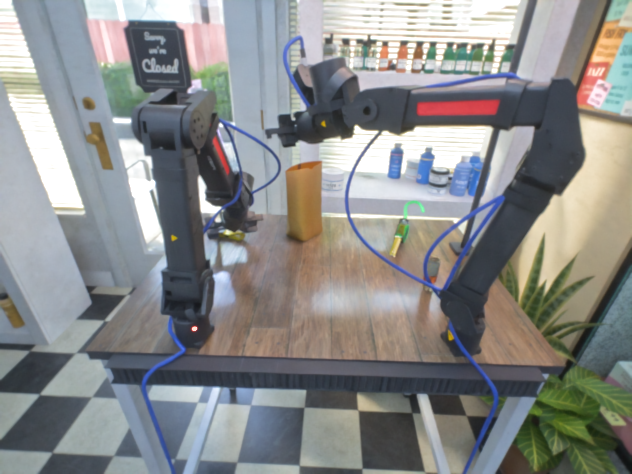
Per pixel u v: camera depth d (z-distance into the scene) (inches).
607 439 41.11
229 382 22.59
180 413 55.15
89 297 77.73
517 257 72.32
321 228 38.93
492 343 24.50
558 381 42.83
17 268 59.22
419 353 23.45
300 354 23.05
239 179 27.56
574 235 55.97
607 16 50.61
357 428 53.80
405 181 56.35
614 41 49.08
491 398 44.02
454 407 57.60
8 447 49.65
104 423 53.28
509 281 55.71
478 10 55.24
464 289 20.95
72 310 72.62
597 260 51.02
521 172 16.80
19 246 59.42
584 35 55.24
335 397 58.61
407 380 22.06
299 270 32.15
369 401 58.12
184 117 17.90
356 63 41.70
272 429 53.24
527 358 23.35
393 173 56.88
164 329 24.75
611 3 50.01
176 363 22.21
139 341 23.65
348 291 29.47
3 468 47.15
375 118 19.45
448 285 21.15
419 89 18.17
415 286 30.42
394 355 23.22
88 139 64.12
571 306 55.97
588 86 53.69
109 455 49.09
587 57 53.78
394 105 18.51
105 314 75.33
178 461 48.65
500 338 24.97
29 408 55.12
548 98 14.63
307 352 23.23
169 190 19.49
